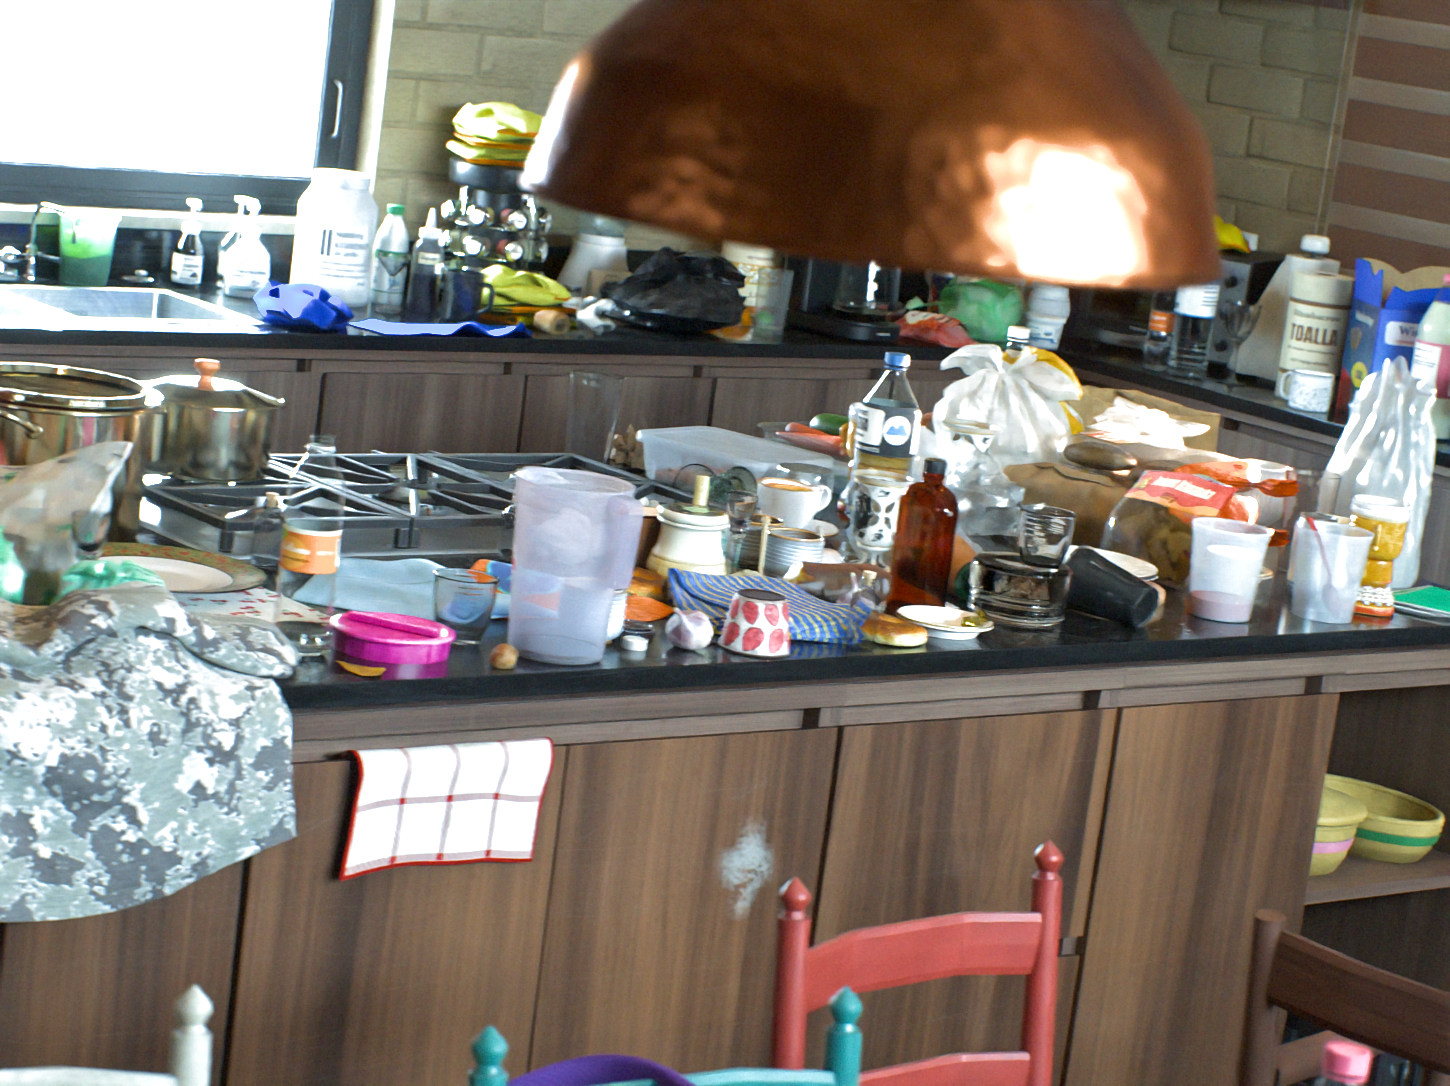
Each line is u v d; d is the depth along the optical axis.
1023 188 1.760
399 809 4.127
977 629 4.745
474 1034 4.293
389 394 6.919
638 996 4.444
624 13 1.889
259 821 3.998
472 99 7.653
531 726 4.308
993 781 4.754
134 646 3.931
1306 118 8.274
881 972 3.480
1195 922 5.076
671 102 1.789
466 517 4.909
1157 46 8.629
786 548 4.945
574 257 7.688
